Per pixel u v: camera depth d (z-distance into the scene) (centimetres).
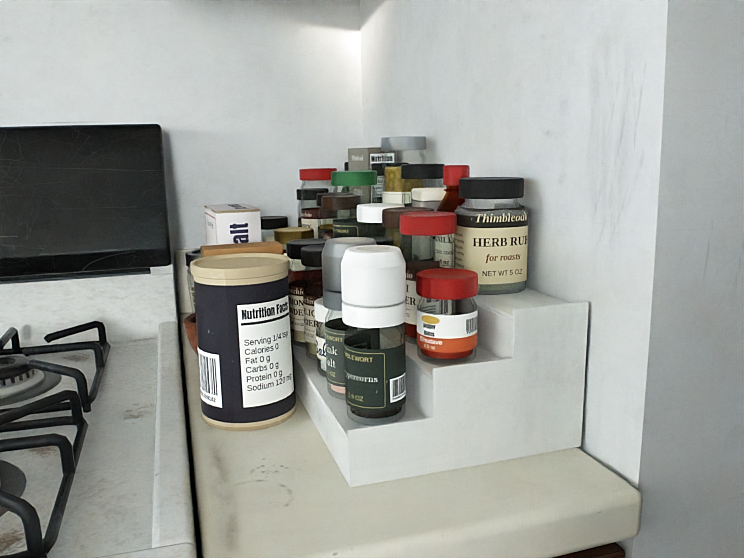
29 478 49.7
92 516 44.3
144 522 43.5
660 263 42.0
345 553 37.9
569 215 50.6
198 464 49.3
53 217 80.4
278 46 95.5
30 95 87.0
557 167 51.6
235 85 94.7
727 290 44.2
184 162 94.5
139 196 83.6
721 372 45.4
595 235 47.6
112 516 44.3
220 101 94.5
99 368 72.0
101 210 82.1
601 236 46.9
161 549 36.9
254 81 95.4
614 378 46.7
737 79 41.3
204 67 93.0
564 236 51.4
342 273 45.6
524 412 48.4
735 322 44.9
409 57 80.2
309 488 45.2
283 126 97.8
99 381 68.5
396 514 41.7
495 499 43.2
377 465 45.6
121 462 52.3
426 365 48.0
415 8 77.0
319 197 81.0
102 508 45.3
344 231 70.9
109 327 86.7
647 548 46.4
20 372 68.1
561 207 51.5
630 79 42.6
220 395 54.5
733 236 43.5
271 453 50.7
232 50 93.7
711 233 42.9
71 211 81.0
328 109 99.3
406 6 79.7
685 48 39.7
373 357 45.3
